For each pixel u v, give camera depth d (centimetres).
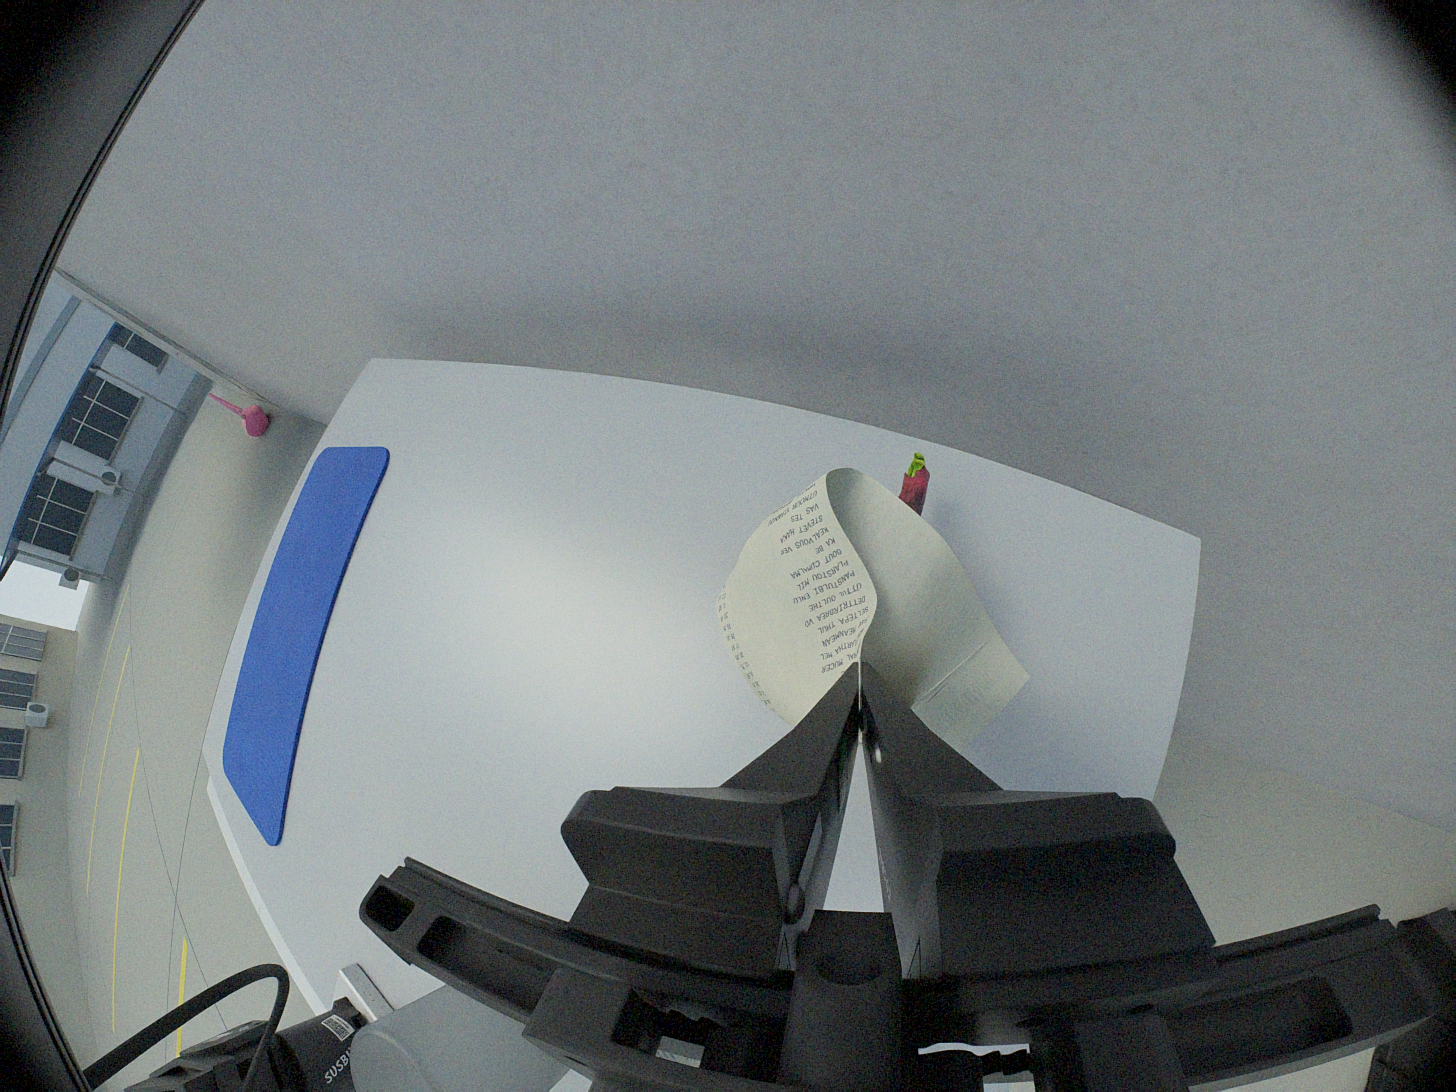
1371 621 17.7
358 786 26.2
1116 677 16.6
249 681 34.6
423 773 24.8
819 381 31.5
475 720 24.9
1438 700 16.9
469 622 27.2
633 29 11.3
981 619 16.9
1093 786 15.5
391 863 23.5
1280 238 7.9
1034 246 14.6
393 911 6.2
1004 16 7.2
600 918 5.1
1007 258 15.9
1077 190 11.4
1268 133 5.7
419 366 40.7
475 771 23.8
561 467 28.9
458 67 13.6
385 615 30.1
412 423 37.1
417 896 6.0
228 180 23.3
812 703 14.2
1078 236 13.0
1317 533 16.5
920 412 29.6
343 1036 16.2
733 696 21.3
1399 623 15.7
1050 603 18.5
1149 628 16.6
